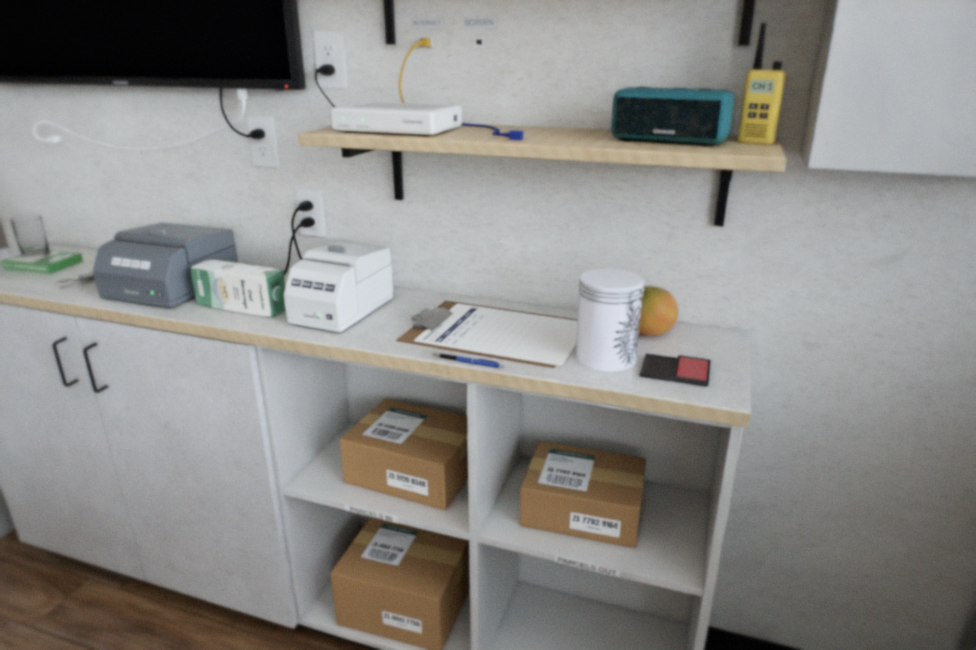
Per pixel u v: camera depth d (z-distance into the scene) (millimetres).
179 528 1666
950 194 1139
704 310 1358
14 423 1735
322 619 1673
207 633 1752
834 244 1230
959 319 1207
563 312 1430
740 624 1620
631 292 1119
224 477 1534
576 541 1355
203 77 1477
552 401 1548
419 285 1561
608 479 1380
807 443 1391
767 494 1465
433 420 1557
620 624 1658
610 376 1159
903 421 1308
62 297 1516
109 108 1669
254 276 1374
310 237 1613
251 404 1415
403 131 1189
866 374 1298
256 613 1693
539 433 1593
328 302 1303
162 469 1600
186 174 1666
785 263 1271
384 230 1537
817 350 1312
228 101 1546
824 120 1028
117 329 1467
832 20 993
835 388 1329
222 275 1404
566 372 1173
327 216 1574
